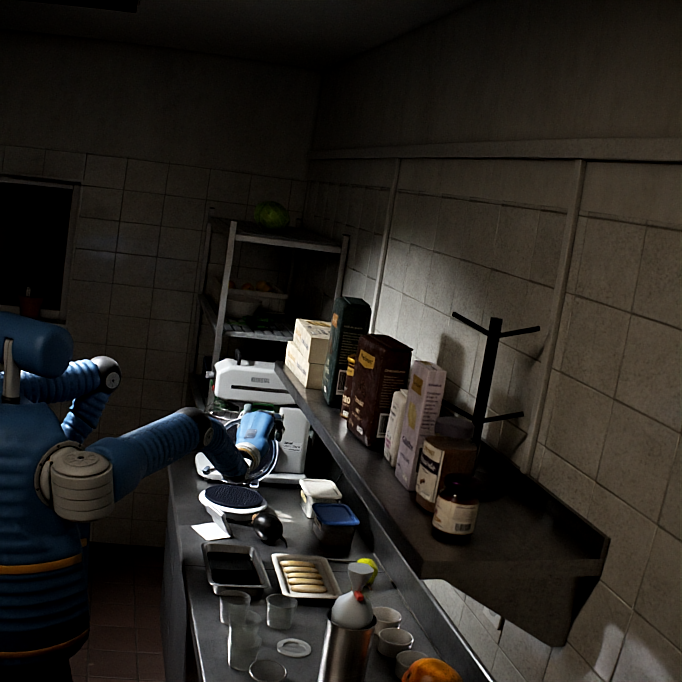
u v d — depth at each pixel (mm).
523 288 1800
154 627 3487
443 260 2271
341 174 3471
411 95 2676
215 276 4013
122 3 2603
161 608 3235
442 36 2439
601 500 1415
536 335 1720
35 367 1679
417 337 2406
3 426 1550
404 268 2578
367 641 1696
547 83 1761
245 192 4065
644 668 1216
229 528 2466
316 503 2640
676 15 1303
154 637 3402
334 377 2138
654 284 1333
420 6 2360
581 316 1553
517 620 1410
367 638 1693
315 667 1829
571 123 1648
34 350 1666
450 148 2247
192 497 2748
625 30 1461
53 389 2095
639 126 1406
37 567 1593
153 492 4238
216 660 1789
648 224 1363
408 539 1360
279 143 4058
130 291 4016
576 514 1467
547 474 1611
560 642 1447
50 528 1622
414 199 2551
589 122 1577
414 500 1551
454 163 2258
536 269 1748
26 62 3669
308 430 3026
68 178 3834
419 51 2638
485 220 2027
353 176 3279
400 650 1911
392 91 2886
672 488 1226
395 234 2696
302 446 3025
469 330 2057
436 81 2456
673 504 1218
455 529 1376
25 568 1576
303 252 4035
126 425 4137
